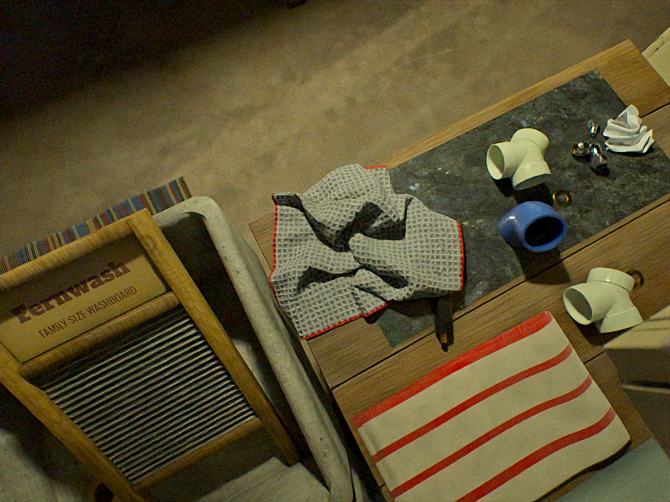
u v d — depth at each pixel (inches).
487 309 22.89
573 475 20.55
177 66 66.63
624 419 21.45
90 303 23.53
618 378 21.99
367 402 21.52
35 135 63.02
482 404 21.28
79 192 60.61
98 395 25.22
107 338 23.79
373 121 64.34
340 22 69.33
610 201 24.67
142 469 27.97
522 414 21.22
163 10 69.57
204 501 31.32
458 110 65.05
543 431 20.99
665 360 6.33
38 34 67.98
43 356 23.25
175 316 25.18
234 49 67.63
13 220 59.34
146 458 27.62
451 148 25.50
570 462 20.64
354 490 23.00
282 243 23.51
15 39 67.67
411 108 65.04
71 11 69.30
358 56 67.55
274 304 29.22
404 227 23.37
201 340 26.18
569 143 25.69
